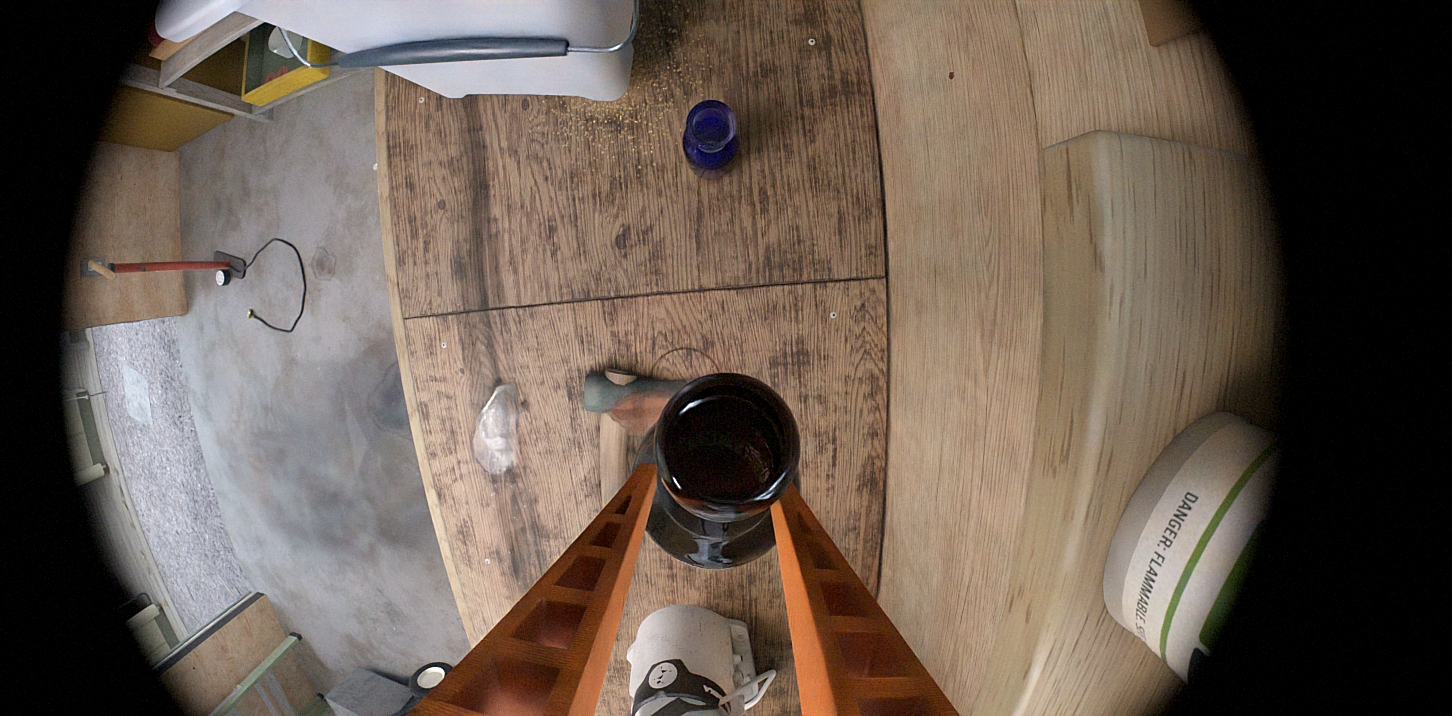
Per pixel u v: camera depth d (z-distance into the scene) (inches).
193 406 65.33
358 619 68.79
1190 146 2.53
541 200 19.45
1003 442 11.16
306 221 57.34
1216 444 2.50
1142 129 5.55
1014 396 10.63
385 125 19.43
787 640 22.07
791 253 18.99
